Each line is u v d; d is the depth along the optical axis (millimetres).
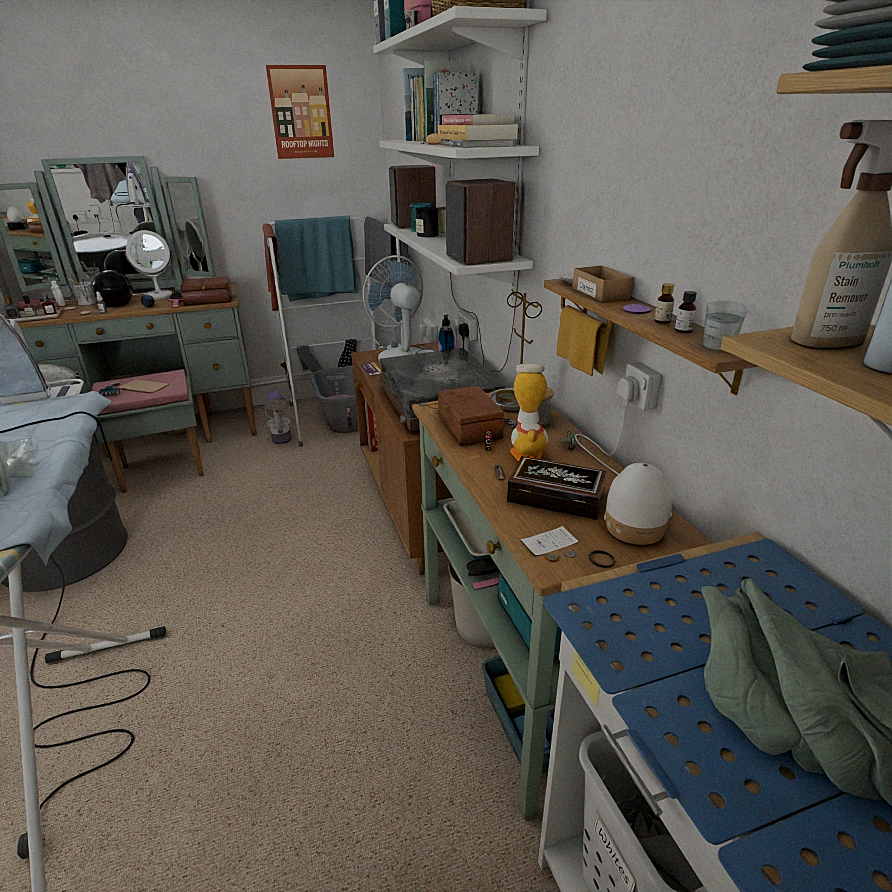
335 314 3605
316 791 1559
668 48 1150
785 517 1070
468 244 1724
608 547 1195
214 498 2784
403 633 2033
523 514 1299
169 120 2912
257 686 1853
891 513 882
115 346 3277
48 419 1522
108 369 3315
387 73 2968
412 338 3370
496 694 1682
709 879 716
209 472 2992
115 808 1530
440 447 1585
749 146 1011
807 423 994
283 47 2925
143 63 2783
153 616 2124
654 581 984
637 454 1473
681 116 1147
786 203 962
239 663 1933
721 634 773
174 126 2930
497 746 1662
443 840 1448
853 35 612
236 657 1954
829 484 973
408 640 2005
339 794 1551
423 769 1607
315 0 2881
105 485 2358
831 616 909
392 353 2574
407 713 1759
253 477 2943
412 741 1680
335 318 3616
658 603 940
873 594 931
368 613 2118
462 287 2458
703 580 984
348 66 3048
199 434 3359
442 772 1599
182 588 2249
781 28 920
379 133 3234
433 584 2104
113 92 2796
